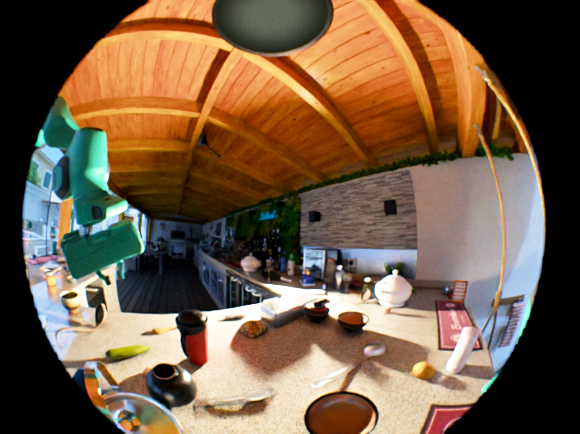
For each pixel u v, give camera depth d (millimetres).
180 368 201
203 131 1572
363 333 505
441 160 842
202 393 189
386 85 692
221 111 1240
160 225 7084
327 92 944
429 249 950
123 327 293
